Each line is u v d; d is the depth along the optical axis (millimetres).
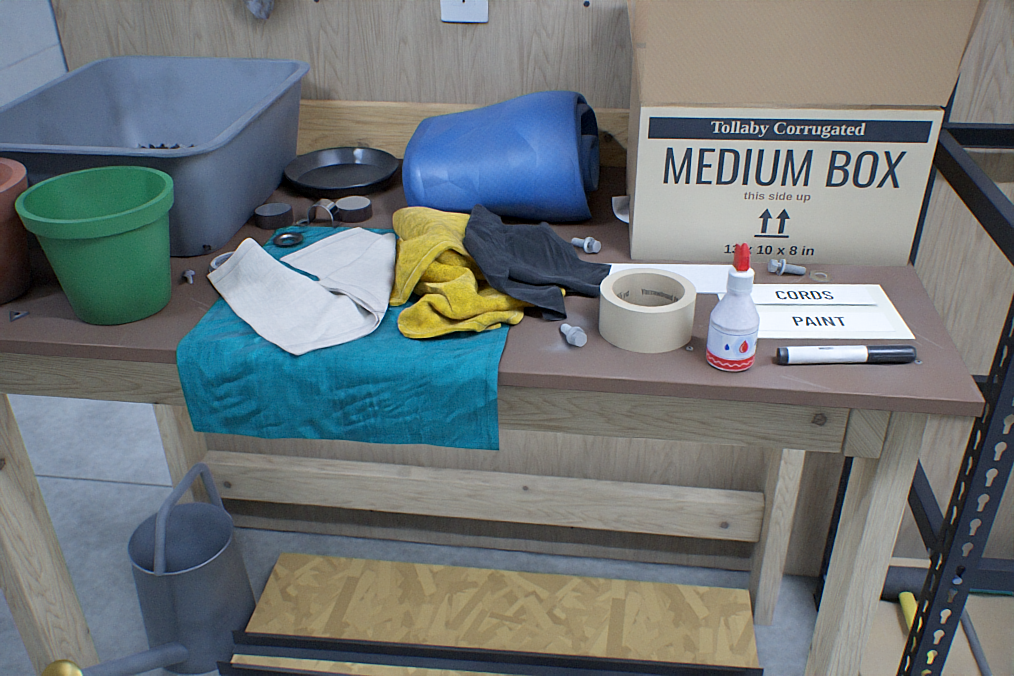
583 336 954
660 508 1693
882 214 1085
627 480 1769
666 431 996
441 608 1690
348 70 1429
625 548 1859
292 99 1338
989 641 1552
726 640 1620
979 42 1290
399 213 1164
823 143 1046
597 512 1718
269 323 1000
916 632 1229
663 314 932
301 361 952
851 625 1099
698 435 994
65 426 2305
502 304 1000
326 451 1831
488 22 1364
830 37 971
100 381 1065
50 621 1330
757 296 1047
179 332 1001
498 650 1565
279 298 1043
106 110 1406
